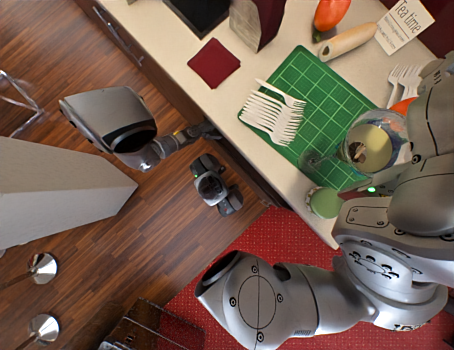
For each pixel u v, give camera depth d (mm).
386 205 91
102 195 890
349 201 118
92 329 972
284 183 344
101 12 478
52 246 1219
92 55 1286
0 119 1261
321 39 358
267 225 1229
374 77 354
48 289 1204
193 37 358
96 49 1288
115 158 1249
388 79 352
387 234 79
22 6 1303
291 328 114
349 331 1195
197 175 557
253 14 288
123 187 1026
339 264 181
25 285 1205
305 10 361
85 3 786
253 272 124
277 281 127
